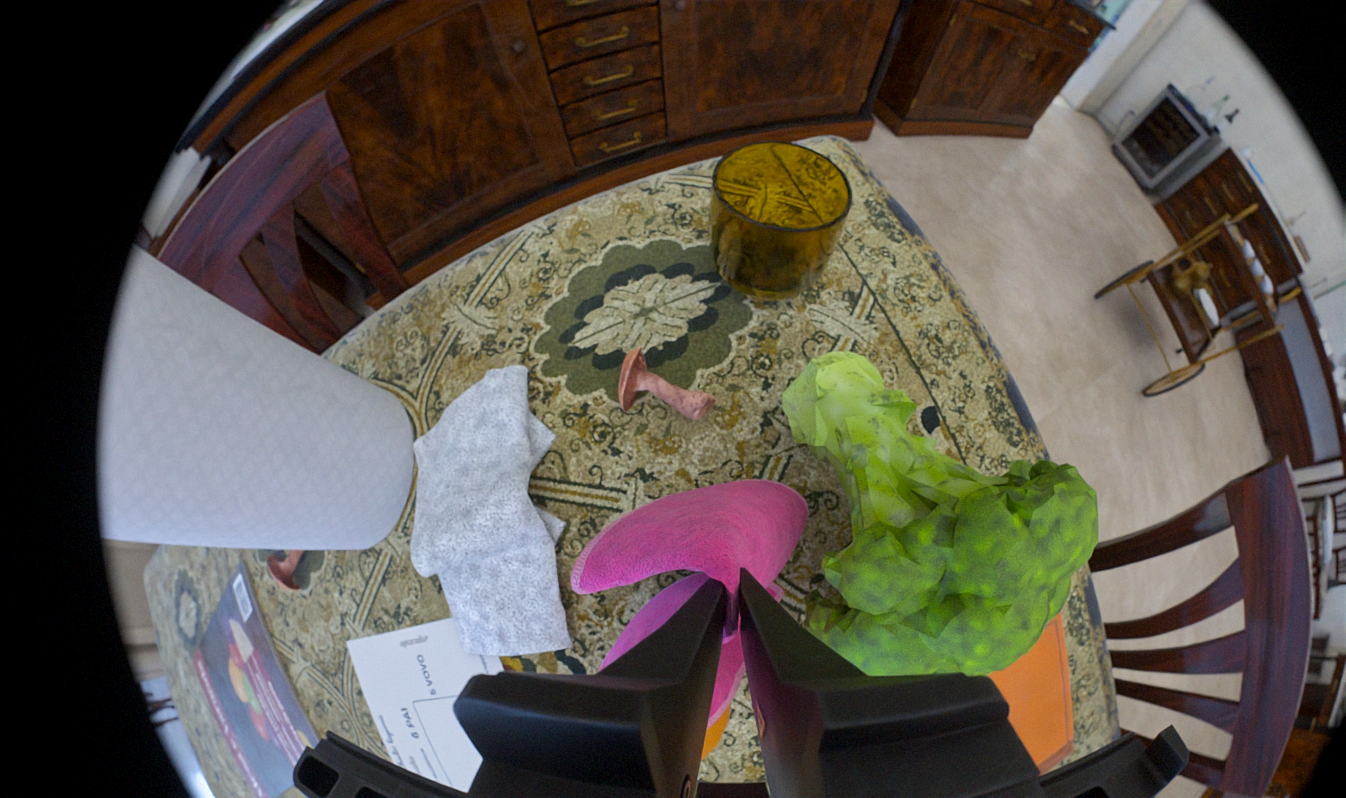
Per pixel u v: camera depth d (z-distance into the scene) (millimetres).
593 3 489
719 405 247
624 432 239
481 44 458
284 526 118
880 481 162
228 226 144
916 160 1297
